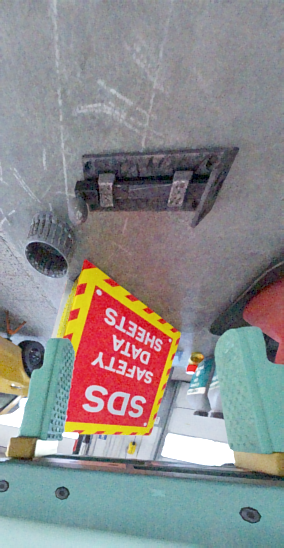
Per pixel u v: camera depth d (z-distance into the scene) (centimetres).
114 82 9.7
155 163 12.4
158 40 8.4
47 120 11.4
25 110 11.1
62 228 17.5
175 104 10.1
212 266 20.1
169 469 6.8
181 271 21.5
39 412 7.5
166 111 10.3
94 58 9.1
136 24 8.1
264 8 7.4
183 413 377.3
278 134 10.5
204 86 9.4
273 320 21.9
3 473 5.7
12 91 10.5
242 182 12.8
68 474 5.3
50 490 5.3
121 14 8.0
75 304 22.1
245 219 15.1
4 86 10.4
